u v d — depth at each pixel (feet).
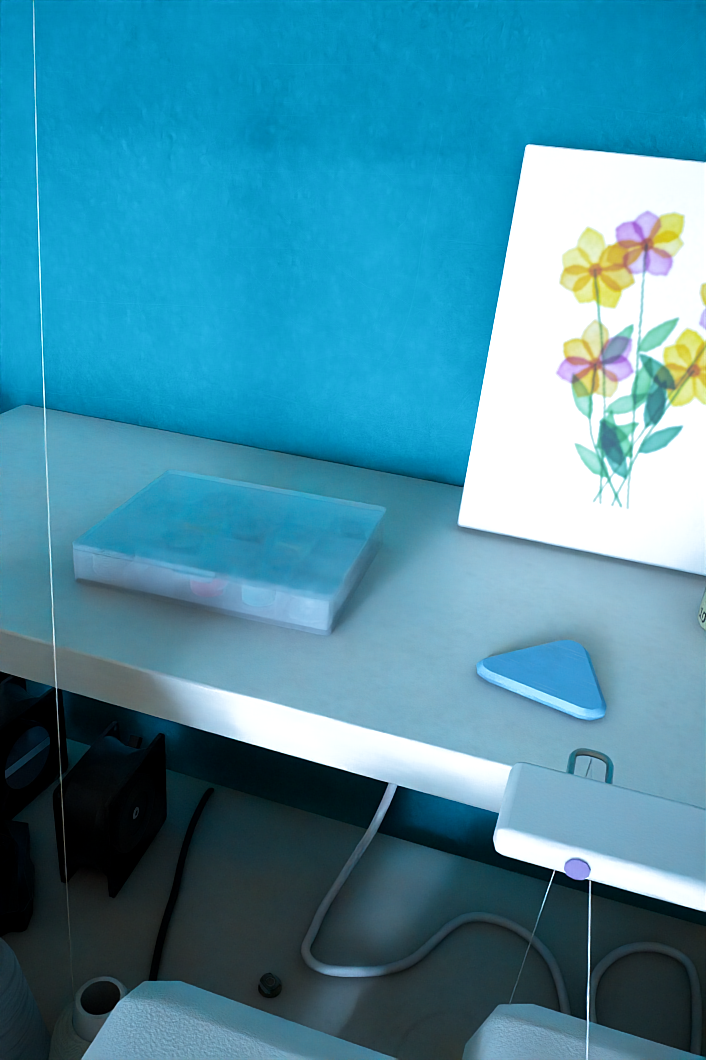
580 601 1.374
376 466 1.819
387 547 1.496
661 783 0.998
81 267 1.858
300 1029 0.695
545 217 1.467
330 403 1.798
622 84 1.417
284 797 2.257
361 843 1.934
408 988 1.728
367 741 1.056
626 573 1.474
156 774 2.041
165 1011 0.686
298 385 1.805
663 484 1.463
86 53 1.676
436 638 1.245
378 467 1.819
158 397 1.920
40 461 1.727
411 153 1.562
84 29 1.659
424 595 1.355
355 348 1.736
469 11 1.445
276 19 1.545
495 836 0.679
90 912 1.834
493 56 1.461
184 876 1.942
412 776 1.055
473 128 1.514
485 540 1.550
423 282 1.644
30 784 2.088
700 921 1.999
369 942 1.821
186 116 1.663
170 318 1.838
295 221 1.676
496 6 1.430
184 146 1.687
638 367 1.454
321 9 1.516
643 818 0.694
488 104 1.492
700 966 1.818
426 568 1.437
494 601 1.354
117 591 1.297
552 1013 0.718
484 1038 0.696
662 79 1.396
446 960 1.794
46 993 1.655
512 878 2.007
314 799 2.227
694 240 1.407
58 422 1.937
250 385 1.839
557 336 1.484
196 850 2.014
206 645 1.186
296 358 1.783
